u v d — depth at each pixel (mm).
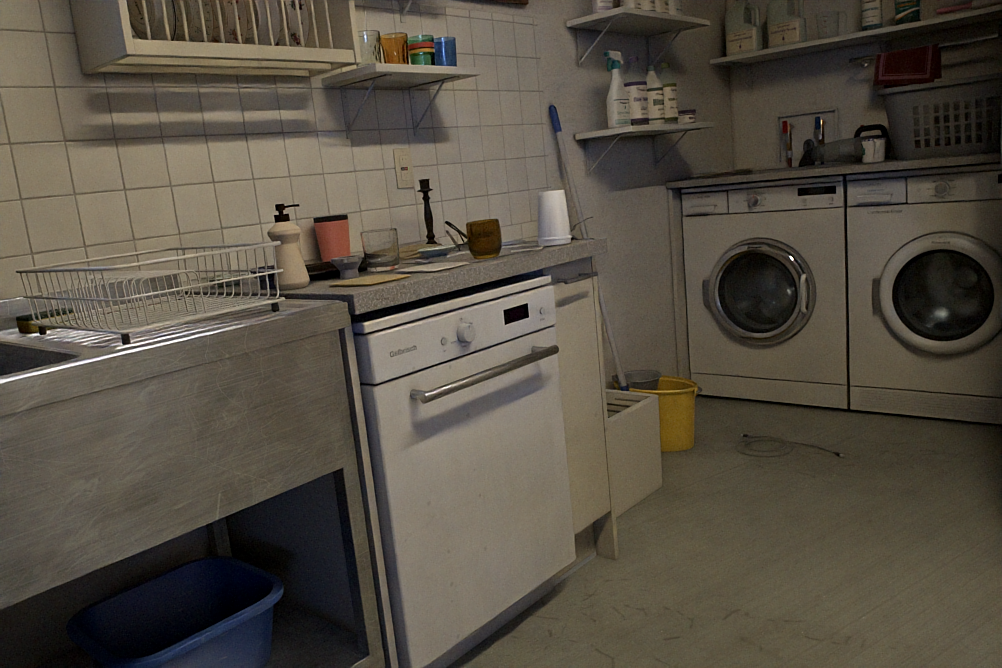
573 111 3011
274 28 1831
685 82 3623
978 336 2874
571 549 2063
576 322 2078
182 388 1248
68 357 1241
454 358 1712
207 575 1749
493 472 1818
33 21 1623
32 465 1091
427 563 1676
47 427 1104
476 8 2594
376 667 1602
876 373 3190
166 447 1234
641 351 3473
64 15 1666
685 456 3020
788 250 3292
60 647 1737
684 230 3610
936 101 2914
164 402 1228
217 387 1292
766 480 2719
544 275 1933
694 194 3537
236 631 1511
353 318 1586
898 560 2101
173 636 1699
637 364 3454
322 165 2177
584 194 3094
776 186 3296
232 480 1322
